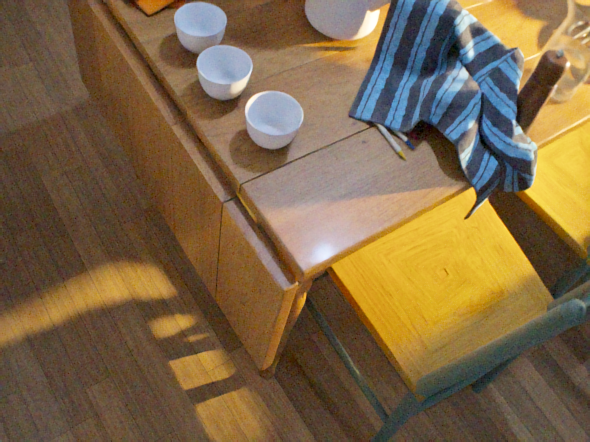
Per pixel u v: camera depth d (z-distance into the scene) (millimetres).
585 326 1734
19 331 1476
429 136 1012
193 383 1479
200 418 1436
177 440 1399
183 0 1103
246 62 970
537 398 1590
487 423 1533
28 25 2051
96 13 1097
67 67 1969
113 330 1519
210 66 984
